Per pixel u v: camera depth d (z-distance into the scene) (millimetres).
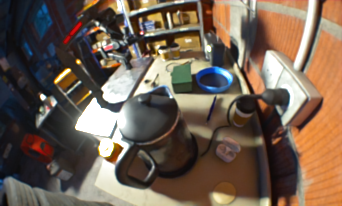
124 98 658
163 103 199
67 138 1350
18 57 2150
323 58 81
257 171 249
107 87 798
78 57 2407
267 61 223
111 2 1430
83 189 923
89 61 2524
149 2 1272
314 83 113
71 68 407
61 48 329
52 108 835
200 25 1273
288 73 149
